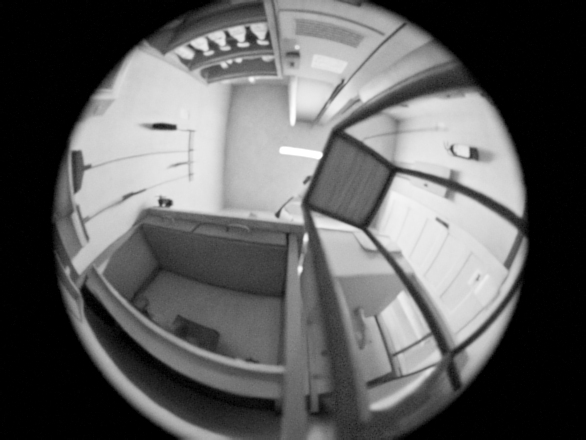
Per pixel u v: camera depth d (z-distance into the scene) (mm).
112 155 217
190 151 1034
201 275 744
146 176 588
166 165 779
